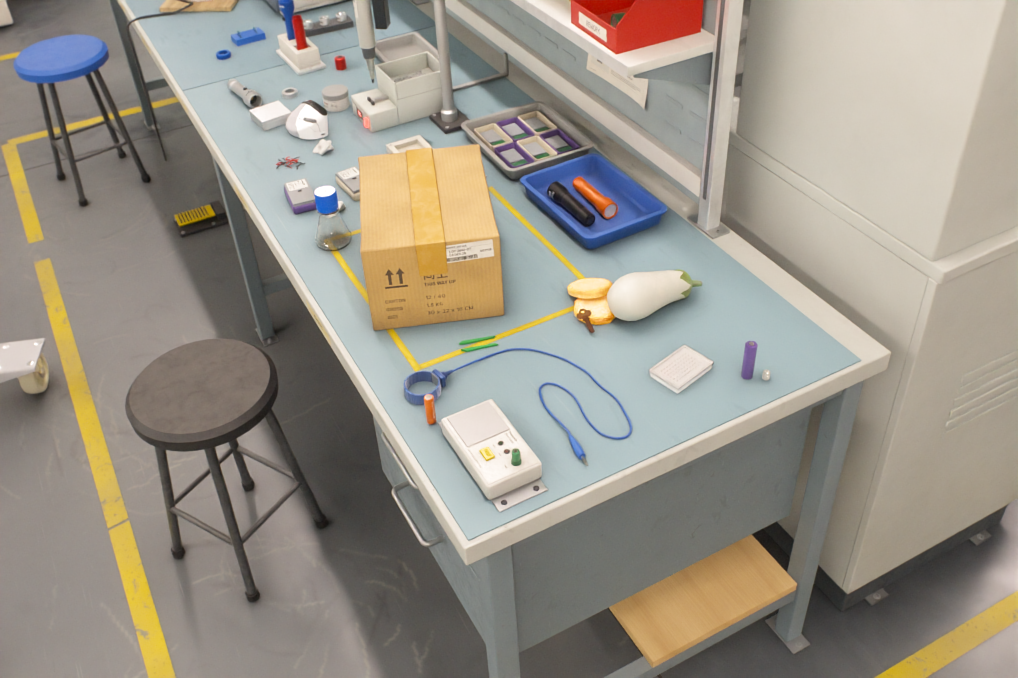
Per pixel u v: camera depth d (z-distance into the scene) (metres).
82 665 2.073
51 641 2.121
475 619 1.641
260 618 2.141
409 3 2.719
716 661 2.011
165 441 1.891
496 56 2.438
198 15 2.725
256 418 1.942
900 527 1.964
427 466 1.401
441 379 1.512
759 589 1.902
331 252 1.818
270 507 2.163
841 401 1.601
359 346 1.609
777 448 1.677
